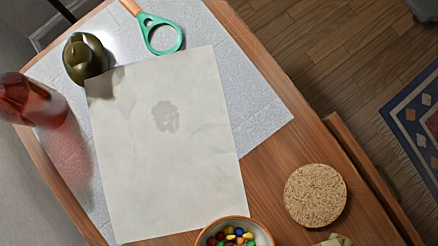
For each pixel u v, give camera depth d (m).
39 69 0.615
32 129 0.607
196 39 0.619
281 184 0.602
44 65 0.616
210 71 0.614
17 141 0.665
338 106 1.378
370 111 1.377
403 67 1.391
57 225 0.604
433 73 1.385
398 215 0.624
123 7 0.623
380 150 1.365
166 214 0.596
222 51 0.617
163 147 0.604
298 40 1.398
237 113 0.609
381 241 0.594
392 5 1.412
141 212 0.596
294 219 0.580
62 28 1.338
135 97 0.610
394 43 1.399
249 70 0.615
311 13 1.407
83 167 0.602
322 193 0.583
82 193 0.599
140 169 0.601
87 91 0.588
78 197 0.598
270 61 0.618
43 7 1.158
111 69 0.596
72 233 0.637
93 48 0.576
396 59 1.394
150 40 0.619
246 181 0.602
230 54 0.617
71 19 0.992
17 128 0.609
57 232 0.586
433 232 1.339
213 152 0.604
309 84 1.385
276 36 1.399
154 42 0.618
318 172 0.586
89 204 0.597
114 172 0.601
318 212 0.581
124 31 0.620
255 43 0.620
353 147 0.634
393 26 1.405
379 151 1.365
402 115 1.371
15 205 0.514
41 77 0.614
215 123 0.607
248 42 0.620
